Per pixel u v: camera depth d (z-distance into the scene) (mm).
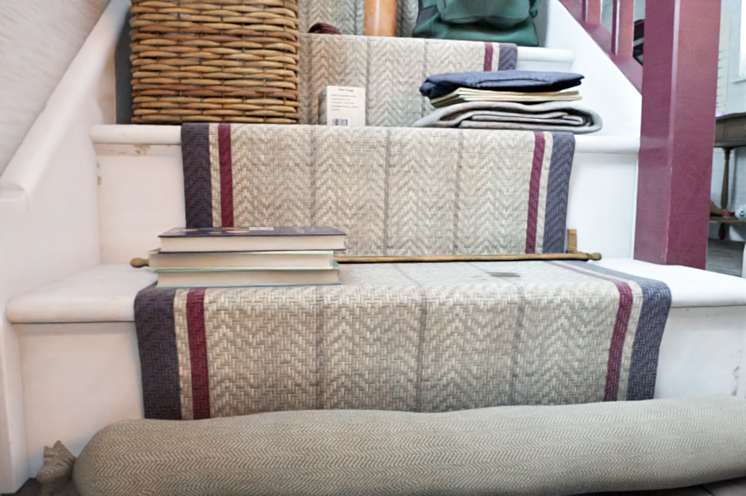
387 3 1084
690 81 757
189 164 747
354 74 999
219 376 553
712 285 622
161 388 547
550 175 825
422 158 789
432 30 1063
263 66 768
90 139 723
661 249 784
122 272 681
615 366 616
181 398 551
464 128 806
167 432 491
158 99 754
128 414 556
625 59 934
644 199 823
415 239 814
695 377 646
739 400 569
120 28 837
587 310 589
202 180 756
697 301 612
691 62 755
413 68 1010
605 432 513
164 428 495
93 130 721
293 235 560
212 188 760
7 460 514
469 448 493
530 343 594
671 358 639
